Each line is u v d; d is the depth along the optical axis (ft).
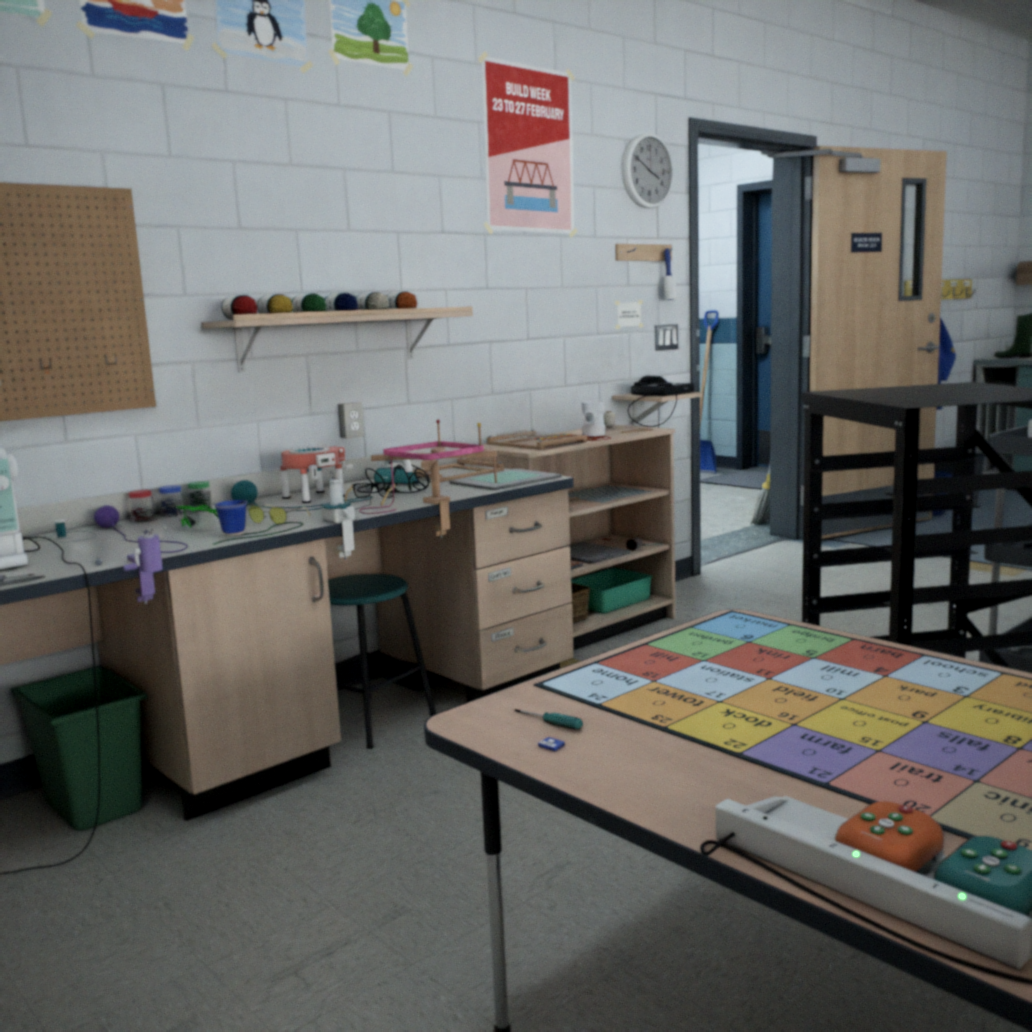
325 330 11.095
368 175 11.222
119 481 9.775
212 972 6.737
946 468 20.295
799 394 17.683
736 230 24.923
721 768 5.007
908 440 7.692
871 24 17.618
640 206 14.215
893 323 17.972
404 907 7.382
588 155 13.441
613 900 7.357
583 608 12.991
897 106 18.518
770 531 18.616
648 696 5.947
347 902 7.477
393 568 11.532
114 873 8.015
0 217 8.708
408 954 6.836
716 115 15.108
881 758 5.019
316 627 9.185
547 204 13.043
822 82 16.839
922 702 5.686
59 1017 6.358
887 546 9.415
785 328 17.681
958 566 9.590
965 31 19.885
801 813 4.515
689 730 5.447
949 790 4.666
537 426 13.411
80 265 9.195
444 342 12.208
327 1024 6.191
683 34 14.406
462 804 8.898
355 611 11.809
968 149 20.556
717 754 5.165
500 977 5.962
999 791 4.636
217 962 6.840
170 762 8.837
